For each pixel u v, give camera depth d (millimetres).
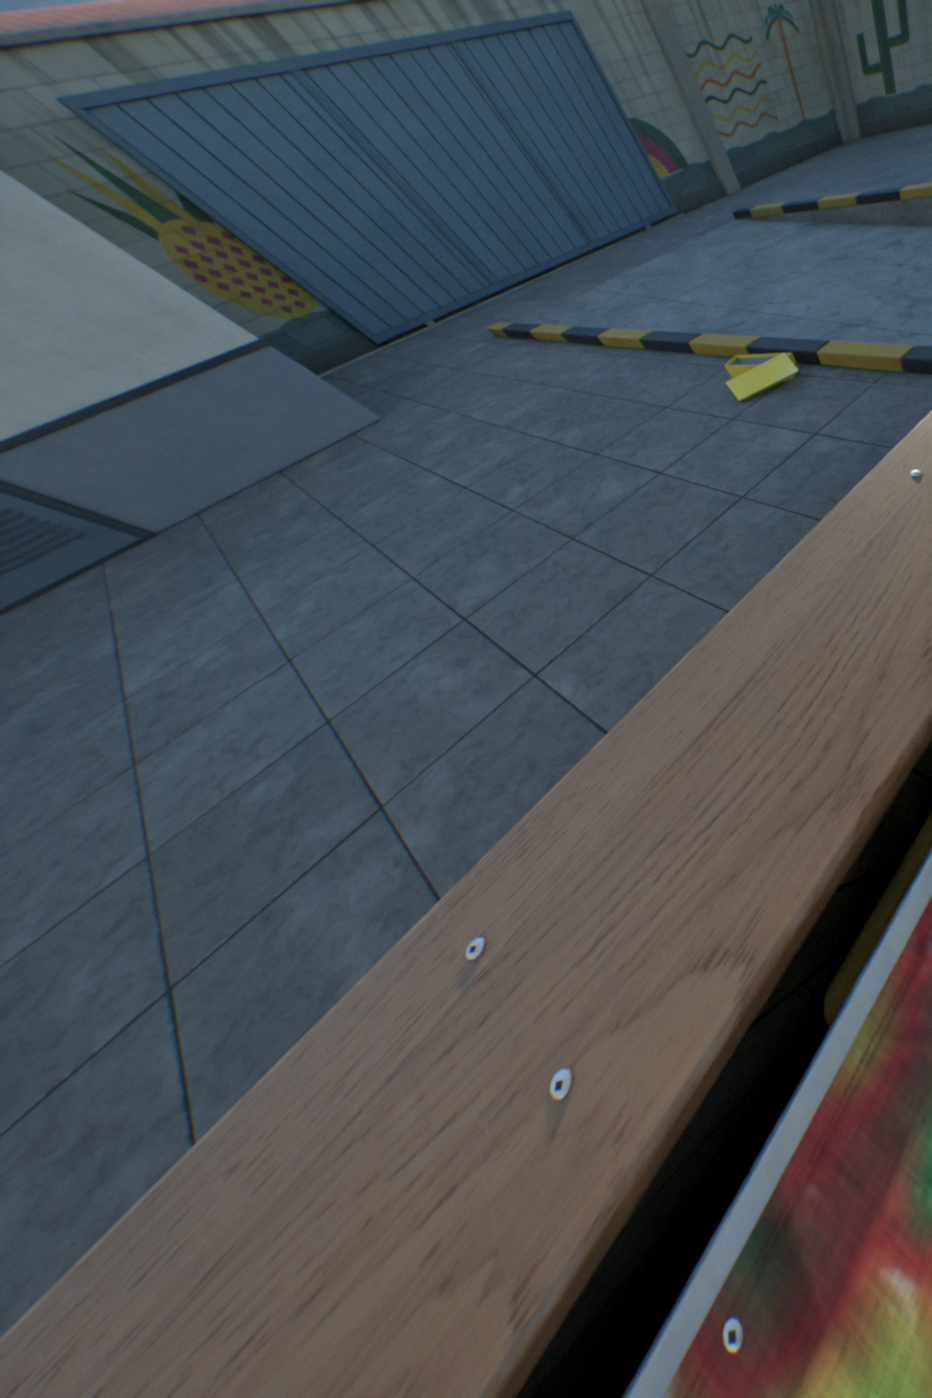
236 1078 945
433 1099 192
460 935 231
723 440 2266
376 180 4676
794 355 2629
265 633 1979
